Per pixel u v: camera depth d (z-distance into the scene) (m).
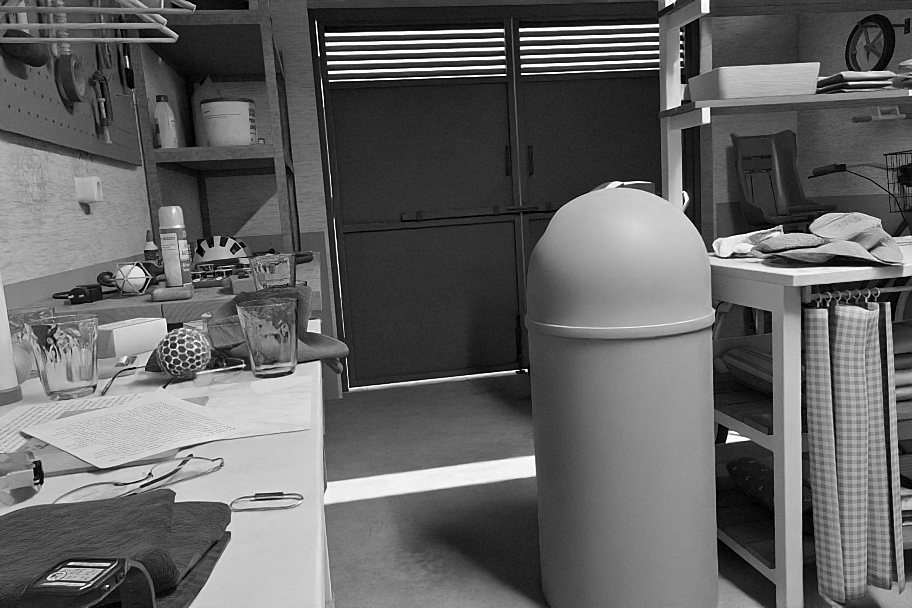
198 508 0.482
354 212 4.246
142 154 2.713
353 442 3.374
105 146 2.149
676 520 1.735
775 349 1.727
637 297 1.649
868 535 1.733
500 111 4.328
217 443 0.677
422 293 4.377
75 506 0.471
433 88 4.241
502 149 4.358
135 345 1.155
